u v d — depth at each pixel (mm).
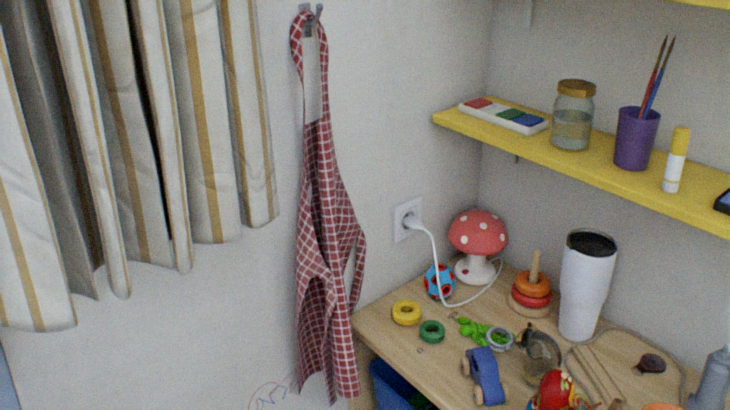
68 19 586
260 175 856
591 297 1106
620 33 1045
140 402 971
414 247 1343
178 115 763
